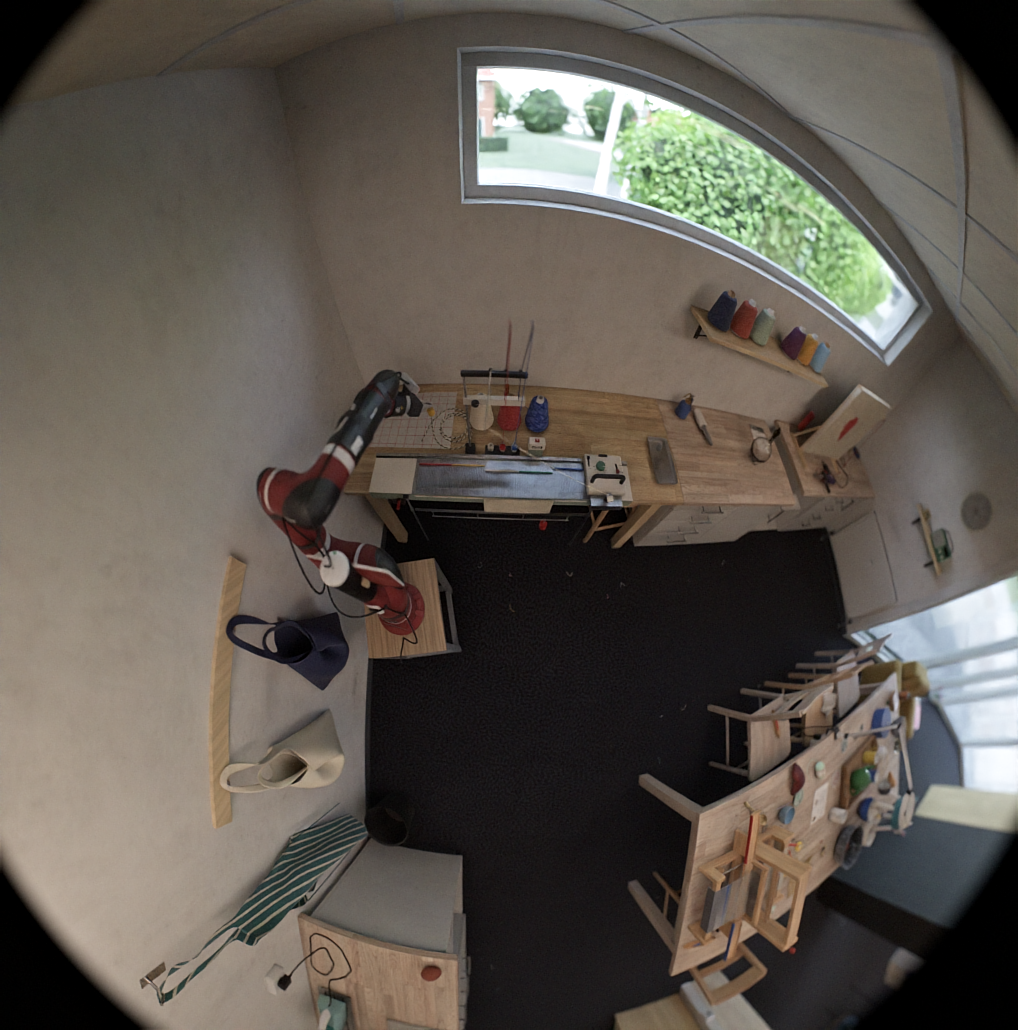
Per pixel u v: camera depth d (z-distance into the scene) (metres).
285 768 0.631
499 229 0.884
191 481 0.477
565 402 1.512
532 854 1.071
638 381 1.474
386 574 0.709
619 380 1.483
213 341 0.494
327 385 1.147
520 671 1.633
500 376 0.984
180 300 0.352
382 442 1.387
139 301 0.242
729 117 0.386
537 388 1.549
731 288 0.915
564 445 1.396
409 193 0.747
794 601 1.718
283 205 0.588
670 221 0.818
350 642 1.362
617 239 0.871
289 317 0.805
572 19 0.238
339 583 0.640
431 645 1.129
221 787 0.344
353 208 0.759
